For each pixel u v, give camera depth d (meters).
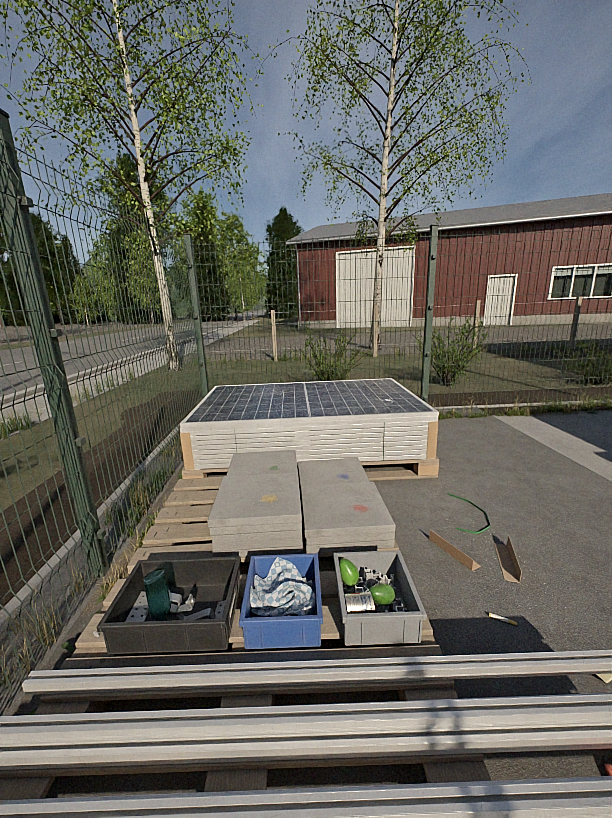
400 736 0.872
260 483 1.781
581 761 0.945
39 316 1.341
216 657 1.114
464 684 1.145
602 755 0.956
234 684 1.022
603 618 1.358
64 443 1.417
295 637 1.119
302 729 0.866
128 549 1.749
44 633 1.350
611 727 0.873
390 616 1.085
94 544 1.621
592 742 0.848
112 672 1.040
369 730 0.869
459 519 2.003
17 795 0.829
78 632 1.387
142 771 0.856
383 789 0.738
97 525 1.639
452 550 1.709
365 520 1.582
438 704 0.888
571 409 3.707
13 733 0.862
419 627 1.111
